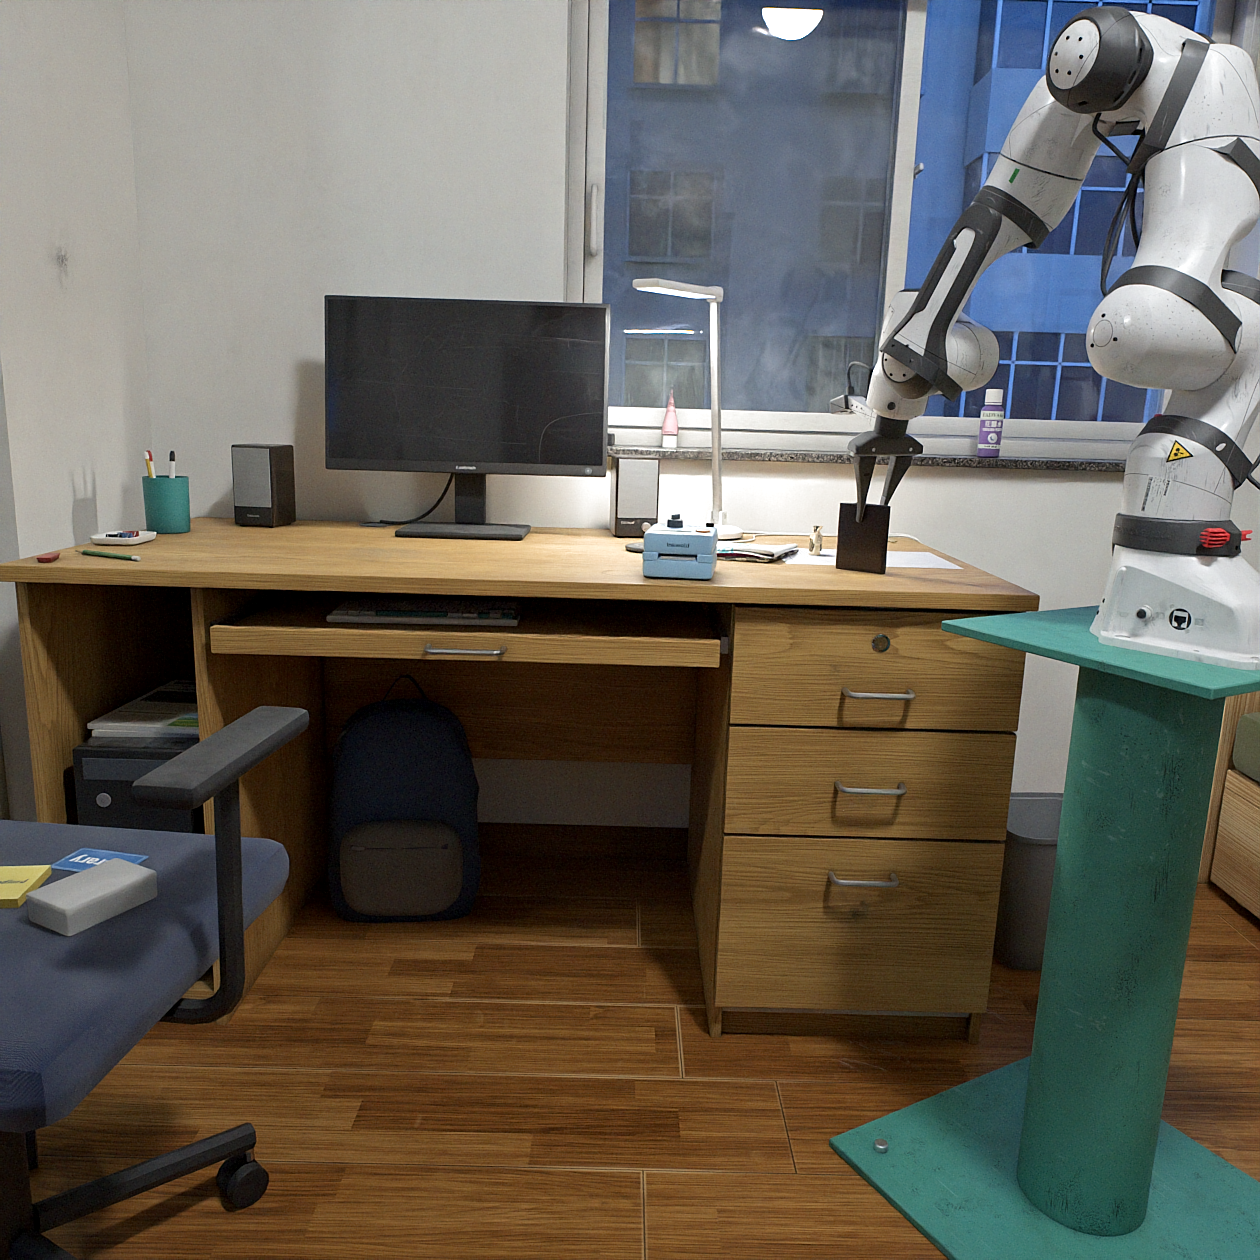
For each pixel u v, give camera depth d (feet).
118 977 2.969
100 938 3.159
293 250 6.722
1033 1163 4.279
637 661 4.944
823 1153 4.611
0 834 3.885
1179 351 3.449
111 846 3.810
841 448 7.348
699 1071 5.162
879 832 5.138
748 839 5.145
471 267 6.746
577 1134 4.685
